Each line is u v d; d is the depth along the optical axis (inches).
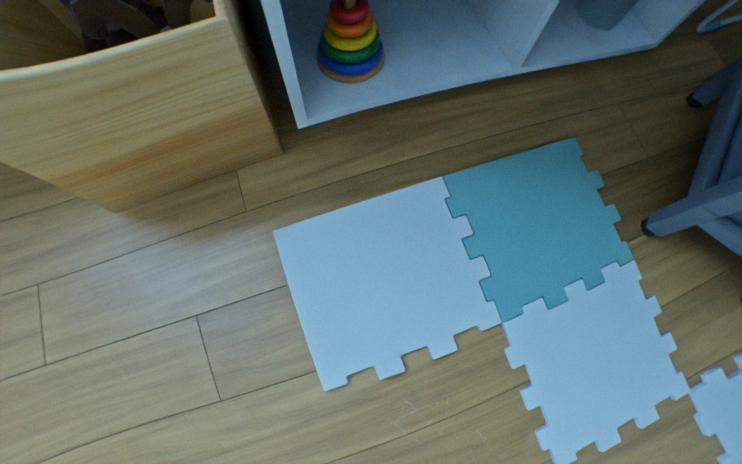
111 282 20.42
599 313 21.89
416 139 24.61
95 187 18.14
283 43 14.63
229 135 19.25
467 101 25.82
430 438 19.58
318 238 21.88
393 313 21.02
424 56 22.93
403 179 23.74
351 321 20.72
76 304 19.84
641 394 20.61
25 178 21.75
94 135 14.66
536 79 27.02
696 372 21.63
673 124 27.26
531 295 21.90
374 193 23.33
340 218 22.31
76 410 18.24
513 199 23.54
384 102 22.20
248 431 18.89
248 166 23.21
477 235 22.68
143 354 19.47
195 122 17.01
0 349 18.80
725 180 19.13
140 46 11.75
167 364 19.47
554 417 19.94
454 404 20.21
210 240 21.71
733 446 20.10
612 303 22.14
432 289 21.57
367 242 22.04
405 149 24.34
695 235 24.51
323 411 19.59
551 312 21.69
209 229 21.89
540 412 20.35
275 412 19.34
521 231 22.98
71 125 13.60
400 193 23.04
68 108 12.79
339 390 19.98
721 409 20.68
